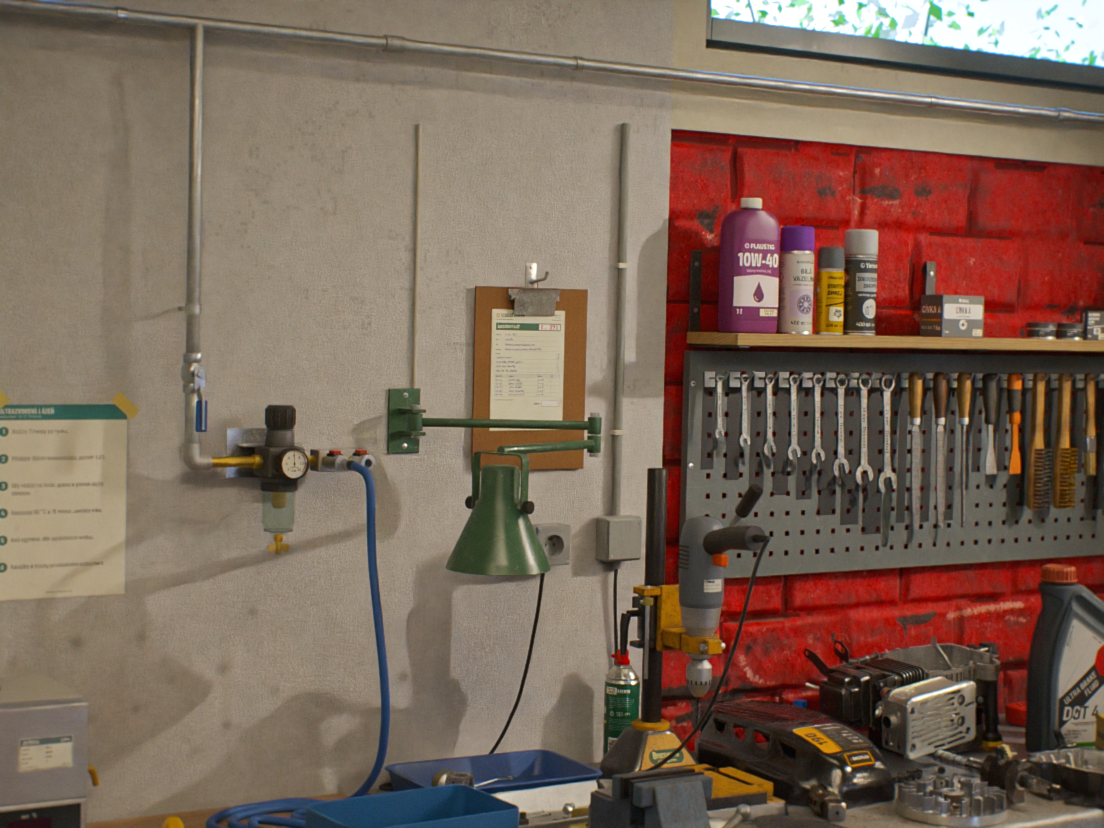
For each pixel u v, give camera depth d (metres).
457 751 3.400
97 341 3.020
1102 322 4.047
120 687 3.069
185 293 3.091
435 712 3.372
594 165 3.486
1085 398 4.108
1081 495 4.158
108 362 3.031
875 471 3.848
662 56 3.551
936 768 3.556
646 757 3.298
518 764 3.397
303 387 3.208
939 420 3.876
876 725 3.583
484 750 3.429
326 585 3.249
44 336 2.975
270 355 3.174
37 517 2.983
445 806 2.813
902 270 3.890
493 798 2.755
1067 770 3.380
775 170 3.709
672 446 3.621
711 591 3.186
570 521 3.499
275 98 3.155
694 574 3.185
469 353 3.370
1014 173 4.043
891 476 3.815
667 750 3.322
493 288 3.378
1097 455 4.177
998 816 3.166
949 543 3.997
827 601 3.836
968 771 3.396
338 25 3.207
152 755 3.103
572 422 3.284
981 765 3.369
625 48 3.507
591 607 3.533
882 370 3.843
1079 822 3.246
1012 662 4.116
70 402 3.002
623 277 3.512
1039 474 4.014
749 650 3.740
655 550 3.327
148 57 3.039
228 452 3.141
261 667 3.195
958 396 3.914
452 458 3.364
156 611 3.094
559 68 3.436
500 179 3.385
